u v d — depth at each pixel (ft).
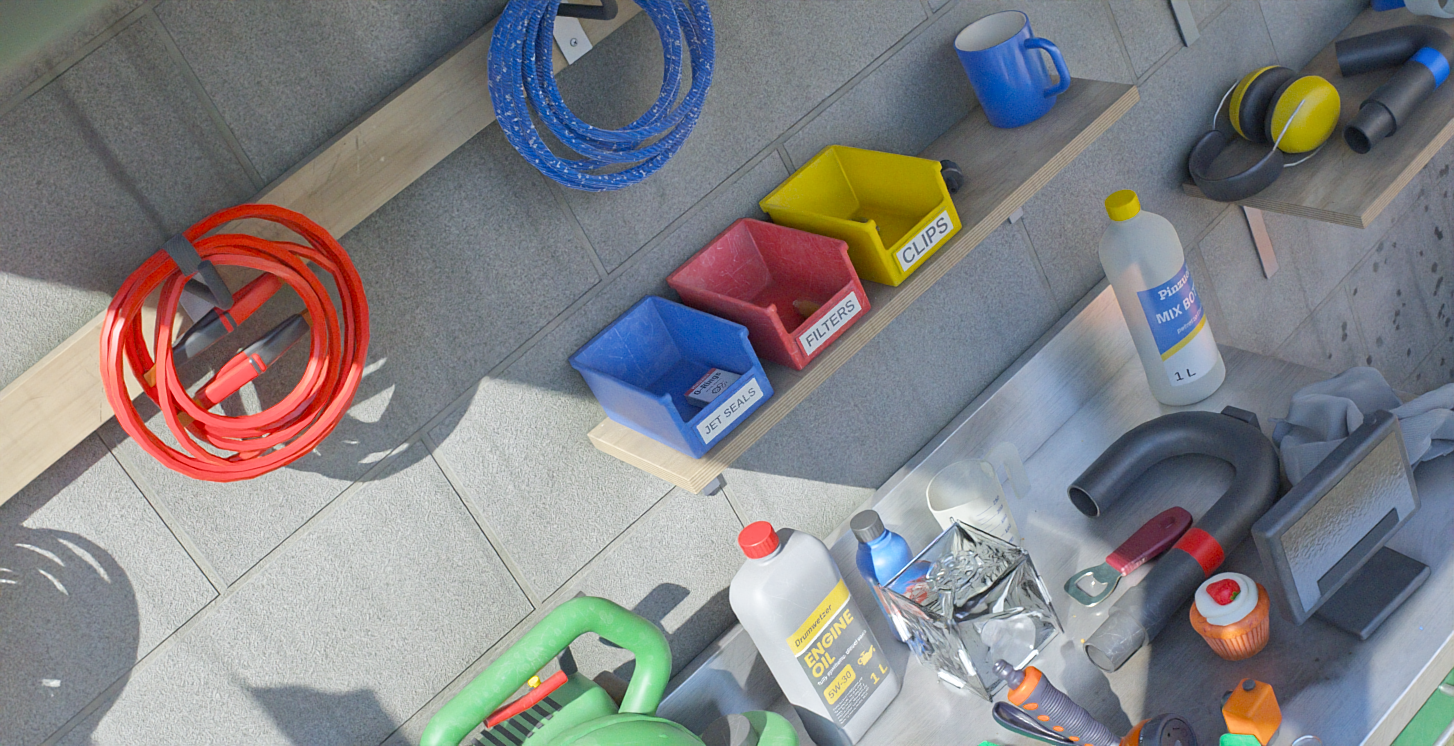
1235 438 6.064
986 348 6.574
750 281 5.867
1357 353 7.870
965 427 6.500
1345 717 5.108
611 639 5.321
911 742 5.833
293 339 4.828
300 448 4.898
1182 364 6.441
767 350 5.503
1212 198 6.761
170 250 4.563
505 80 4.994
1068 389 6.756
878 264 5.547
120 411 4.570
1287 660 5.379
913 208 5.809
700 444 5.286
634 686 5.426
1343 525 5.260
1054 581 6.133
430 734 5.053
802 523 6.268
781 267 5.815
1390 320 7.964
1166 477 6.290
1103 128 5.877
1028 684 5.233
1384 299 7.904
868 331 5.501
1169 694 5.497
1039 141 5.897
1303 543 5.190
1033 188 5.757
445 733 5.044
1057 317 6.745
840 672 5.836
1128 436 6.316
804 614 5.690
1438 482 5.664
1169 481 6.267
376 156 5.031
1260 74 6.800
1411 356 8.120
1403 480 5.346
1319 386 6.274
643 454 5.454
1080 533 6.264
